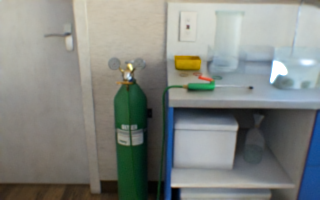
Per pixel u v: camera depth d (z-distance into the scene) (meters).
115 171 1.814
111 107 1.655
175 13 1.460
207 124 1.209
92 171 1.799
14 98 1.714
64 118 1.764
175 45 1.519
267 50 1.531
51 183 1.939
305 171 1.135
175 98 0.997
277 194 1.374
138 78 1.592
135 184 1.506
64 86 1.688
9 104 1.728
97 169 1.794
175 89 1.088
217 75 1.281
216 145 1.242
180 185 1.195
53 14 1.540
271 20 1.475
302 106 1.006
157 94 1.627
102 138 1.728
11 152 1.849
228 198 1.321
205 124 1.209
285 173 1.270
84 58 1.537
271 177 1.240
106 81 1.597
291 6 1.450
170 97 1.005
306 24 1.483
